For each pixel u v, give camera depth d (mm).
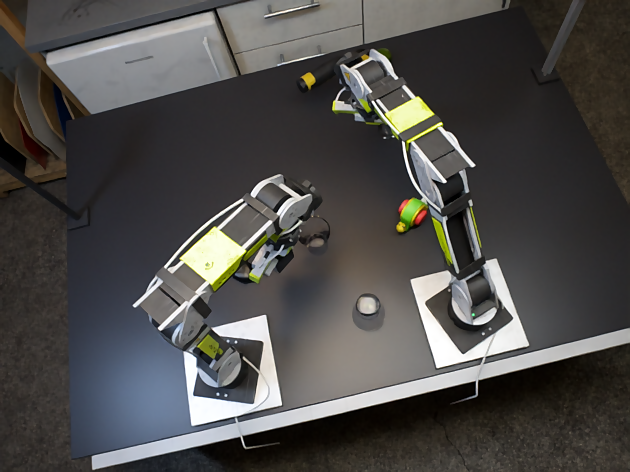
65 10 1389
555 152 1235
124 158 1383
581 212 1168
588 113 2077
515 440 1642
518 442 1638
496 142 1265
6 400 1898
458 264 963
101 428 1107
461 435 1667
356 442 1698
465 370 1067
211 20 1381
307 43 1581
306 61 1438
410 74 1378
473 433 1665
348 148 1309
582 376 1692
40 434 1833
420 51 1404
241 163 1331
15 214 2224
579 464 1592
